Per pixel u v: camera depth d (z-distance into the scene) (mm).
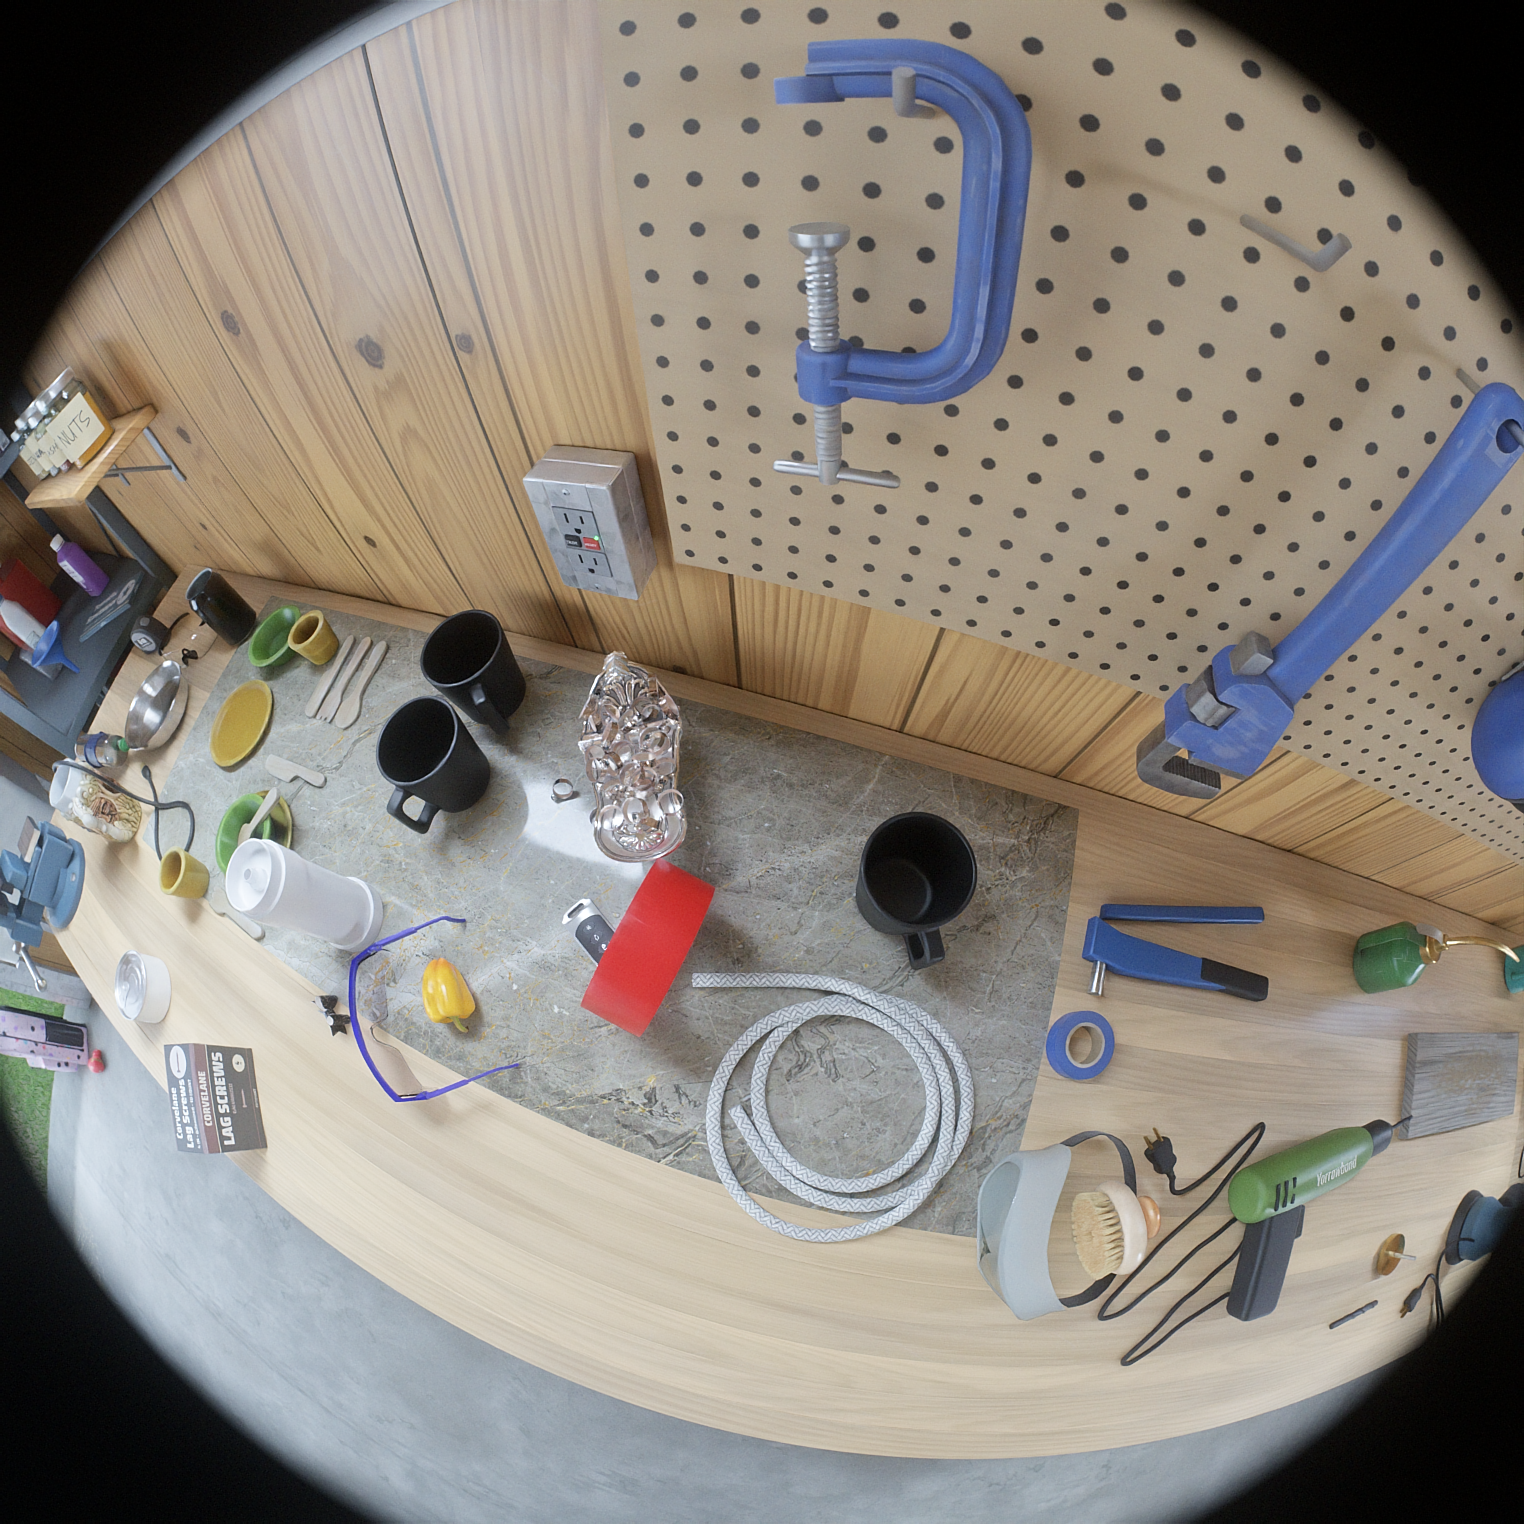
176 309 230
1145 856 531
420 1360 825
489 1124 418
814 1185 402
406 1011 453
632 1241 383
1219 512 232
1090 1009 470
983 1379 322
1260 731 273
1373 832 436
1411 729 277
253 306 246
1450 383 105
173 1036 403
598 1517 637
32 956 849
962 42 93
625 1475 729
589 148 169
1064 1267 368
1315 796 431
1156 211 126
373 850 515
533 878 512
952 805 551
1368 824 429
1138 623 322
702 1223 394
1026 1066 451
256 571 670
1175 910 492
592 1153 415
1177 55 66
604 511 357
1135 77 82
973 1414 303
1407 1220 314
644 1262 376
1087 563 298
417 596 613
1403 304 95
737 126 142
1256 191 98
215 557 664
